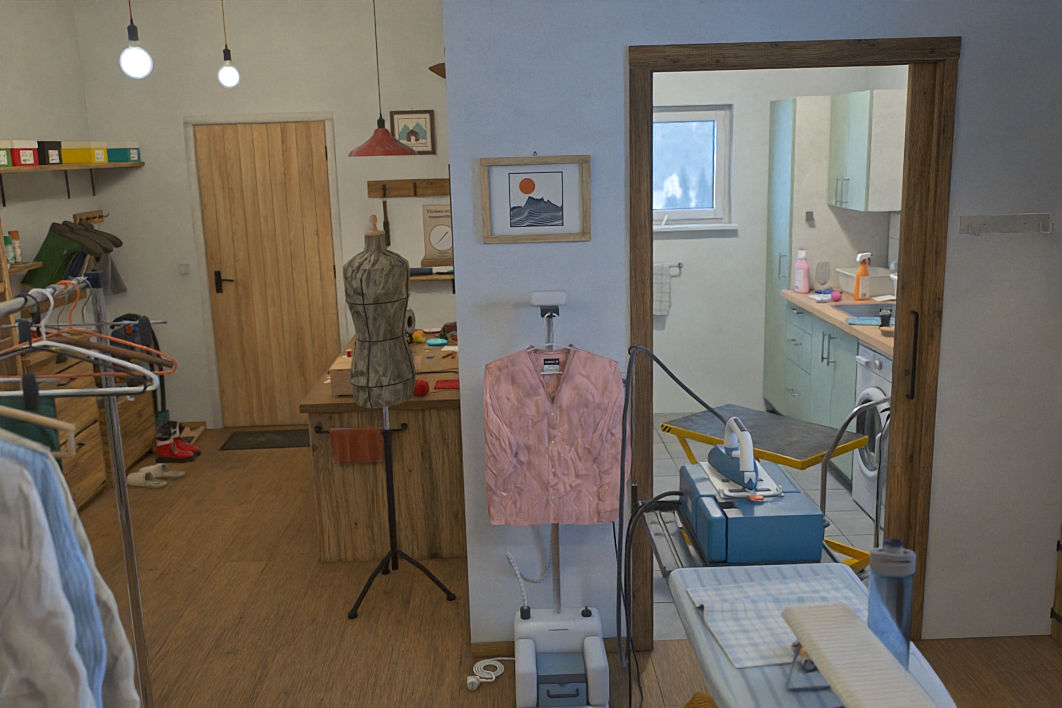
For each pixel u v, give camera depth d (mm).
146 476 5479
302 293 6354
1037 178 3182
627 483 3380
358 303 3585
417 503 4300
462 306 3236
